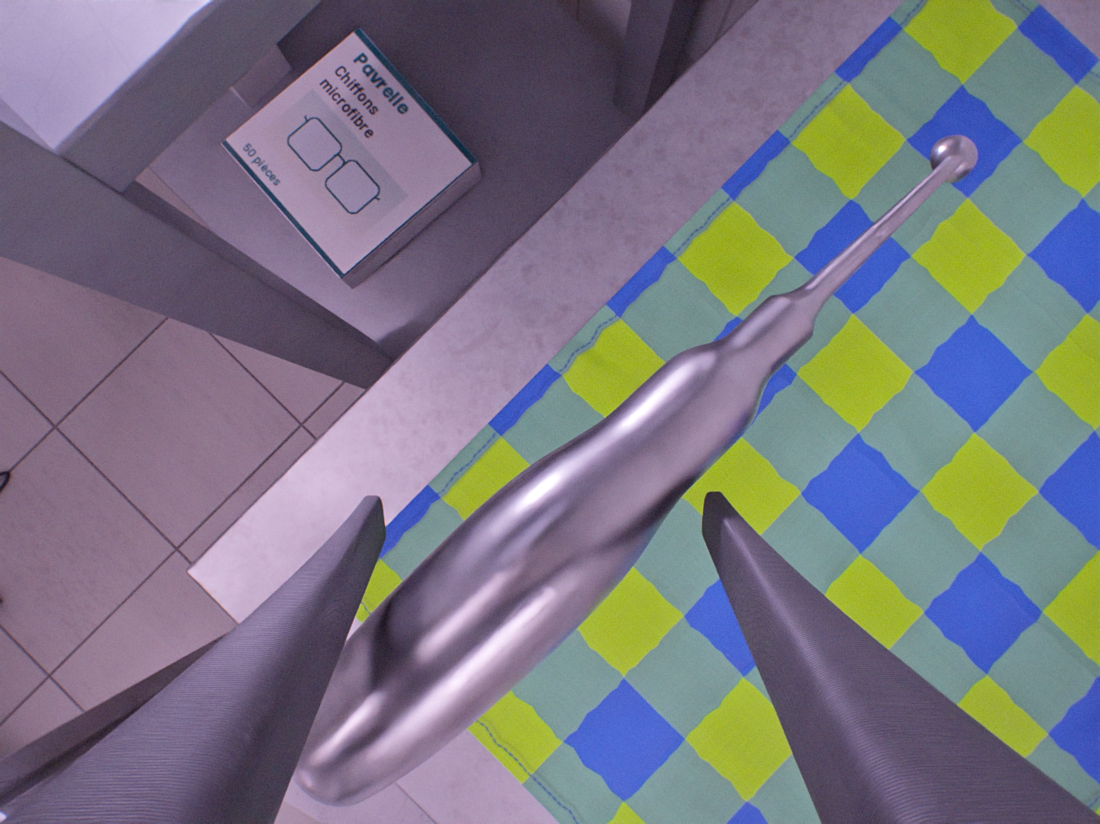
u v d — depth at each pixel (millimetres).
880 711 76
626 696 282
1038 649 285
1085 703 284
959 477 288
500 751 280
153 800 65
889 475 288
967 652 285
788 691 90
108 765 69
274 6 209
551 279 291
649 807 280
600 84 644
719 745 281
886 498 287
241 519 284
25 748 364
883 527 287
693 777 281
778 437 288
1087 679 285
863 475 287
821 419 289
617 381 288
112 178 211
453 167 598
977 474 288
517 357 289
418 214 601
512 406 287
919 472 288
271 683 83
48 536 1169
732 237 292
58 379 1182
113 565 1168
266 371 1187
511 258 291
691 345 289
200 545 1171
